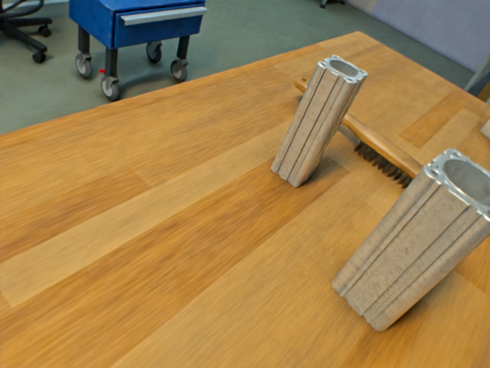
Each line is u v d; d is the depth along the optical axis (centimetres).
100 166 42.8
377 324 36.9
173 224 39.7
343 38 93.1
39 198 37.7
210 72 248.0
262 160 51.4
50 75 200.4
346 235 45.4
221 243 39.6
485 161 67.8
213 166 47.9
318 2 417.1
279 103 63.3
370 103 72.0
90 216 37.8
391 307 35.1
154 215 39.9
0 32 216.5
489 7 360.5
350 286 37.6
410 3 402.8
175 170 45.5
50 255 33.8
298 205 46.9
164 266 36.0
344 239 44.9
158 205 41.0
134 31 176.6
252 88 64.5
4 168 39.2
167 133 50.0
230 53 274.9
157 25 184.5
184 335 32.0
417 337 38.0
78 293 32.1
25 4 246.5
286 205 46.3
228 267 37.8
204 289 35.4
